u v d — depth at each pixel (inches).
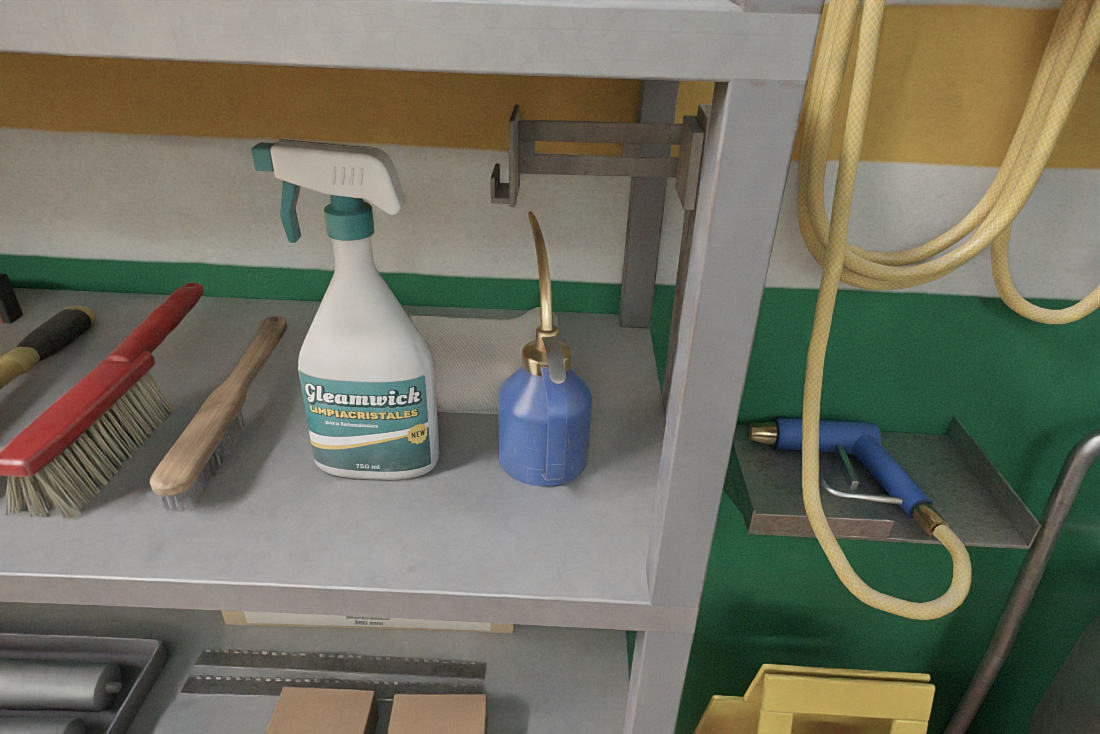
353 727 30.96
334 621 37.29
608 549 21.33
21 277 34.98
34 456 20.78
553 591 19.94
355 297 20.51
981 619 44.56
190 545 21.07
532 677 35.41
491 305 34.71
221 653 36.02
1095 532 40.54
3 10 12.58
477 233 32.82
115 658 35.64
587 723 33.46
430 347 30.63
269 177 31.87
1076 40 25.45
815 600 44.35
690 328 15.30
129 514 22.10
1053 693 37.31
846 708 34.59
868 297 33.70
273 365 29.62
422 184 31.74
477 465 24.48
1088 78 28.53
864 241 32.29
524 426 22.41
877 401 36.66
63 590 20.32
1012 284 31.47
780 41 12.31
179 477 21.49
